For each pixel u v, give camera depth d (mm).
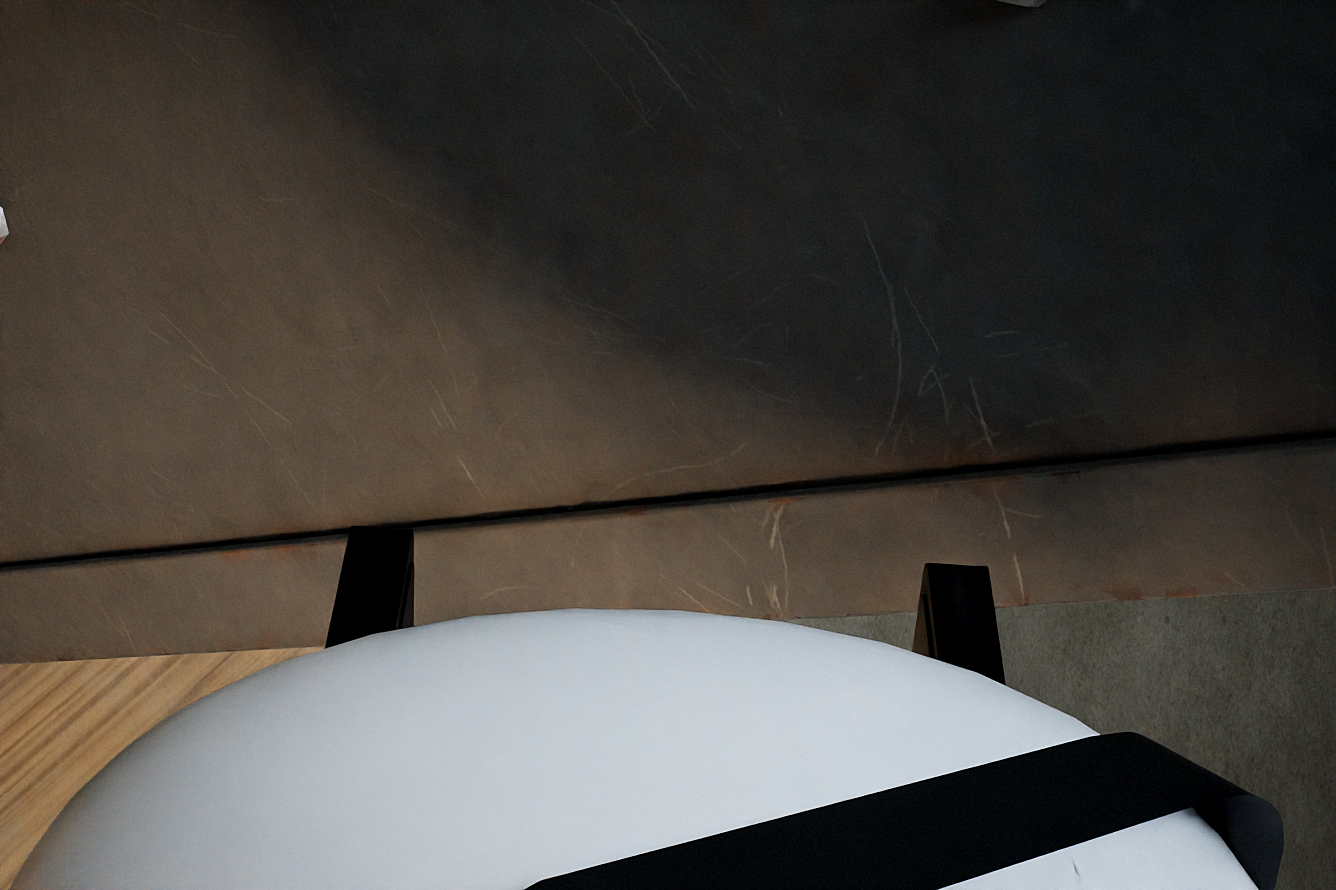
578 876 105
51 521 281
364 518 252
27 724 412
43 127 247
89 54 239
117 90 239
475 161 219
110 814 140
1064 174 189
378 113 223
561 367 227
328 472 252
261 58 227
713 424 221
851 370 209
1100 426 199
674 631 142
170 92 235
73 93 243
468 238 225
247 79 229
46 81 244
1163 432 196
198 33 229
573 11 205
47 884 139
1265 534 194
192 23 229
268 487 258
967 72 188
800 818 117
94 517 277
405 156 224
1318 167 177
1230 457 192
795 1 193
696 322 215
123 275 253
